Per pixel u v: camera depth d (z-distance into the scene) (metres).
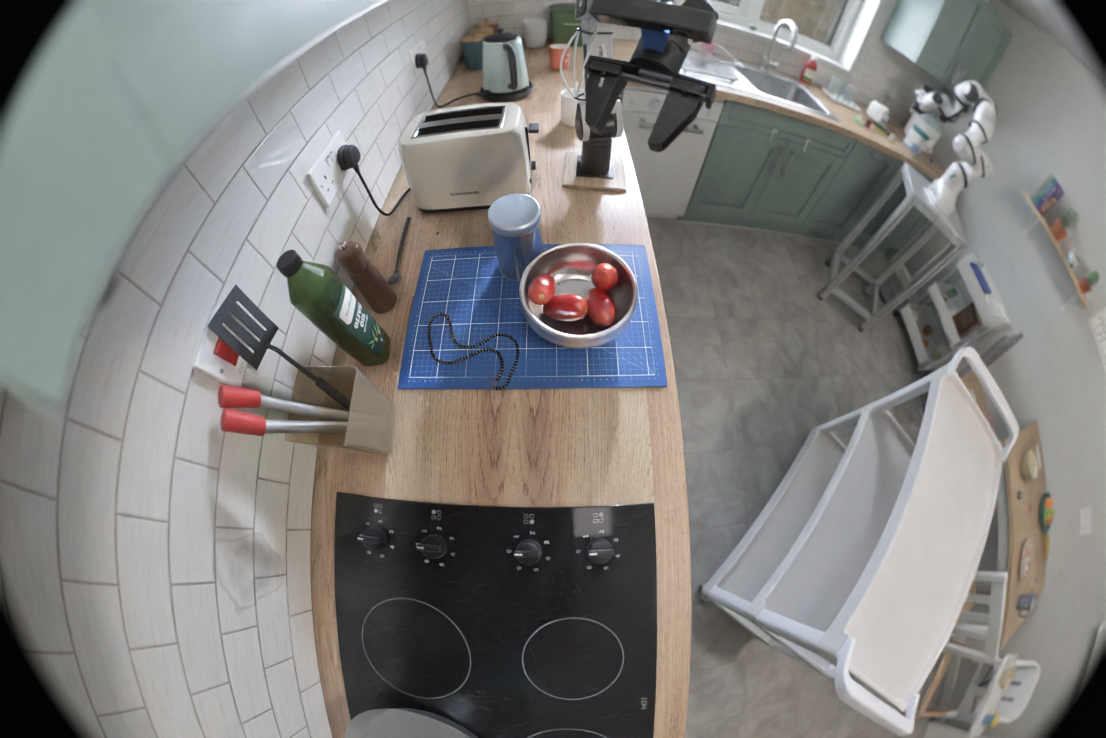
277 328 0.385
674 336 1.619
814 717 0.804
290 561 0.381
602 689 0.364
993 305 0.912
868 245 1.261
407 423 0.532
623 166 0.773
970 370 0.927
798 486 1.179
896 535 0.474
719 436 1.429
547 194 0.738
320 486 0.483
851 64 1.095
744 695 0.934
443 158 0.578
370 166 0.648
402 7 0.566
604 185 0.740
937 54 0.585
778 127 1.191
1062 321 0.477
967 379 1.041
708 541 1.252
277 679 0.248
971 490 0.488
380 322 0.606
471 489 0.495
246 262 0.340
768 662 0.996
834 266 1.673
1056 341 0.531
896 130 1.231
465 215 0.713
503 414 0.542
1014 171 0.605
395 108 0.705
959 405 0.591
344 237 0.590
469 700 0.350
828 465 1.206
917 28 0.556
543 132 0.851
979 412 0.554
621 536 0.464
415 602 0.415
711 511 1.302
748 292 1.733
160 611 0.126
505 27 1.217
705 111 1.176
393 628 0.394
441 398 0.550
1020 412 0.798
